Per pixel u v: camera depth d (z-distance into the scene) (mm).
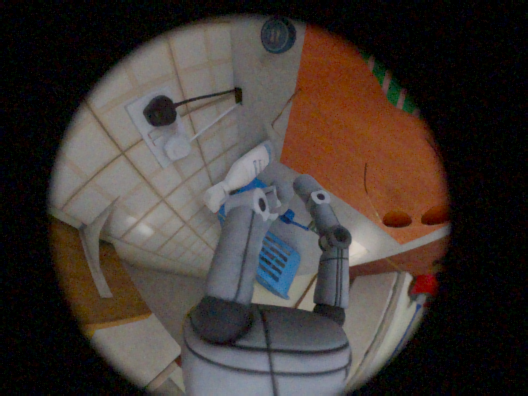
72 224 181
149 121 186
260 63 209
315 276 1216
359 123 185
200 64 198
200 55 184
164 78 174
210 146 360
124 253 330
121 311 160
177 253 549
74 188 157
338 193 316
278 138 326
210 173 429
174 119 214
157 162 269
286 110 258
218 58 210
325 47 131
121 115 163
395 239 269
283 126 292
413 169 163
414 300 1011
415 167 158
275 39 147
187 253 619
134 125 189
